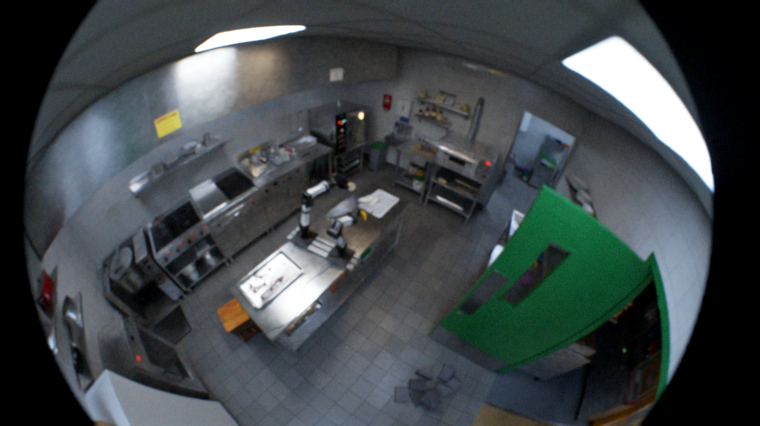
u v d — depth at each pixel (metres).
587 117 1.809
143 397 0.398
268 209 2.857
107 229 1.262
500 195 4.387
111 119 0.588
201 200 2.290
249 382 1.577
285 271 1.711
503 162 3.200
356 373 1.835
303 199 1.732
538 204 0.831
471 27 0.522
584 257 0.730
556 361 1.242
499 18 0.312
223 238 2.370
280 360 1.842
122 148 0.770
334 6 0.477
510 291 1.648
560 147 4.266
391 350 2.048
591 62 0.223
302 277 1.688
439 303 2.496
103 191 1.117
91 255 1.019
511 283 1.136
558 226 0.794
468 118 3.192
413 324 2.287
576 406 1.002
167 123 1.040
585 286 0.763
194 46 0.658
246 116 2.582
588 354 0.956
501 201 4.216
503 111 2.747
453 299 2.537
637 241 0.583
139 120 0.816
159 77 0.792
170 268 1.932
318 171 4.225
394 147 4.456
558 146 4.297
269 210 2.882
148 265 1.521
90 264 0.940
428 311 2.414
